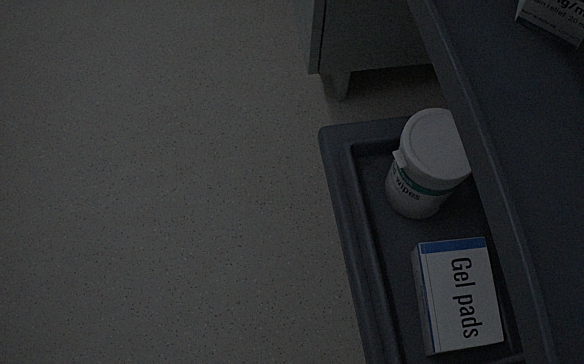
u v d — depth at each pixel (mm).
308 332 816
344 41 826
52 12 1103
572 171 367
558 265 335
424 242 717
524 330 320
